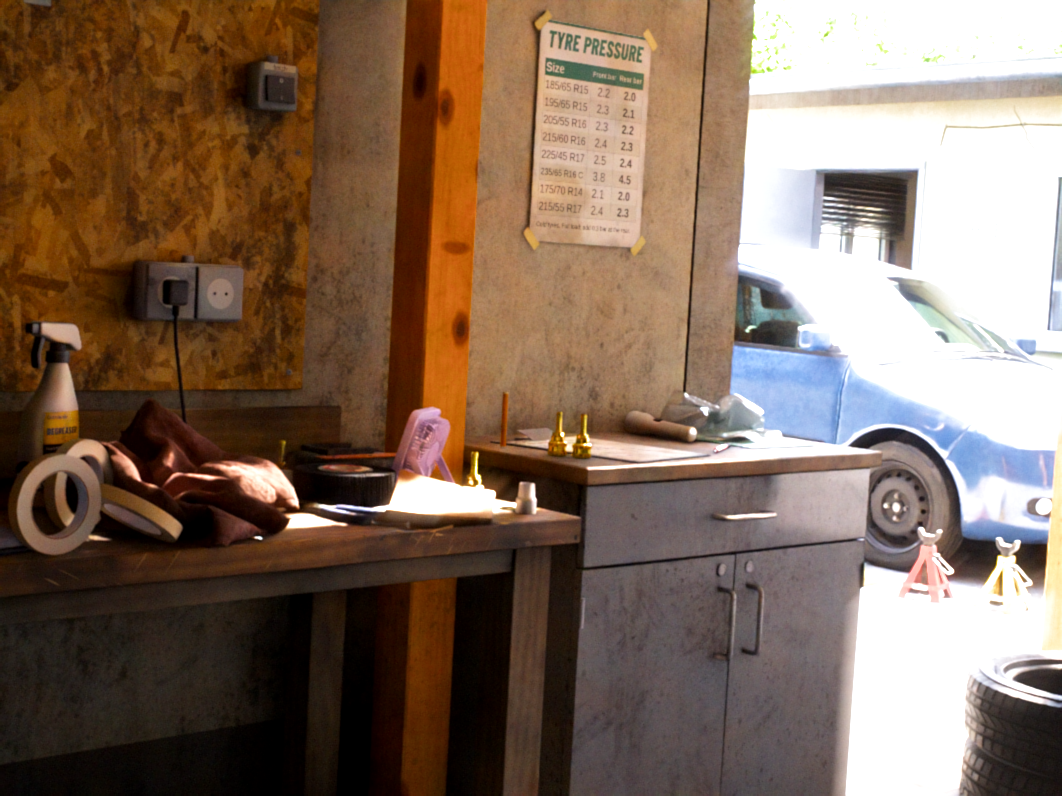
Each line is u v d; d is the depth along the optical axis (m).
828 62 42.508
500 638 2.421
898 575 7.265
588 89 3.231
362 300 2.930
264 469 2.275
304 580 2.161
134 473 2.089
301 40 2.770
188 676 2.769
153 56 2.594
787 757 3.134
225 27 2.673
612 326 3.343
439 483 2.470
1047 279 10.440
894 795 3.655
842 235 13.788
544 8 3.145
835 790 3.244
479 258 3.098
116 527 2.095
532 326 3.201
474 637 2.939
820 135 11.776
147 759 2.732
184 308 2.621
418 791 2.862
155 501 2.071
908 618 6.336
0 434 2.482
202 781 2.806
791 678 3.120
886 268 8.552
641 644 2.840
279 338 2.797
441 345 2.802
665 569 2.862
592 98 3.240
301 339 2.826
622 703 2.823
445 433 2.554
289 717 2.843
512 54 3.103
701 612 2.934
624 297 3.358
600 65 3.245
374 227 2.933
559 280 3.236
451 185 2.784
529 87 3.139
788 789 3.146
